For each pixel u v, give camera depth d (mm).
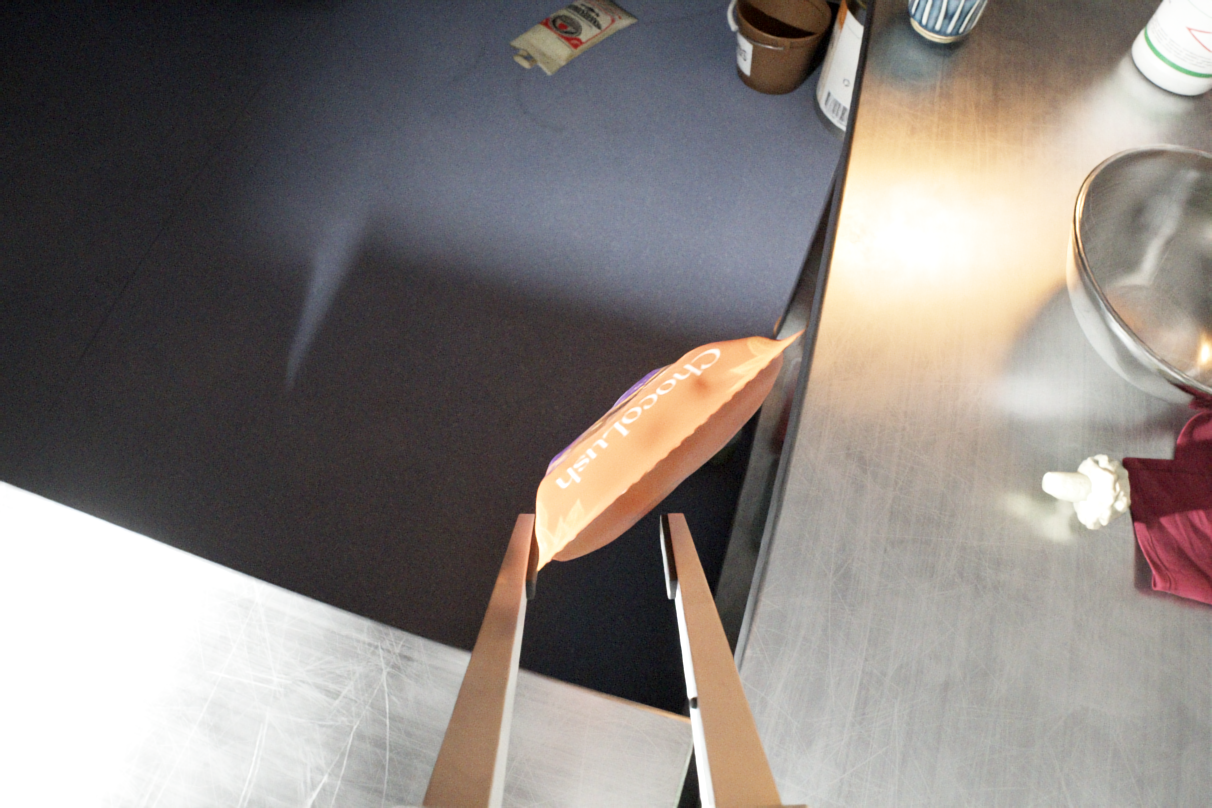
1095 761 390
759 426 1238
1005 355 497
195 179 1716
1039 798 383
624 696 1252
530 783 378
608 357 1517
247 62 1884
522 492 1401
